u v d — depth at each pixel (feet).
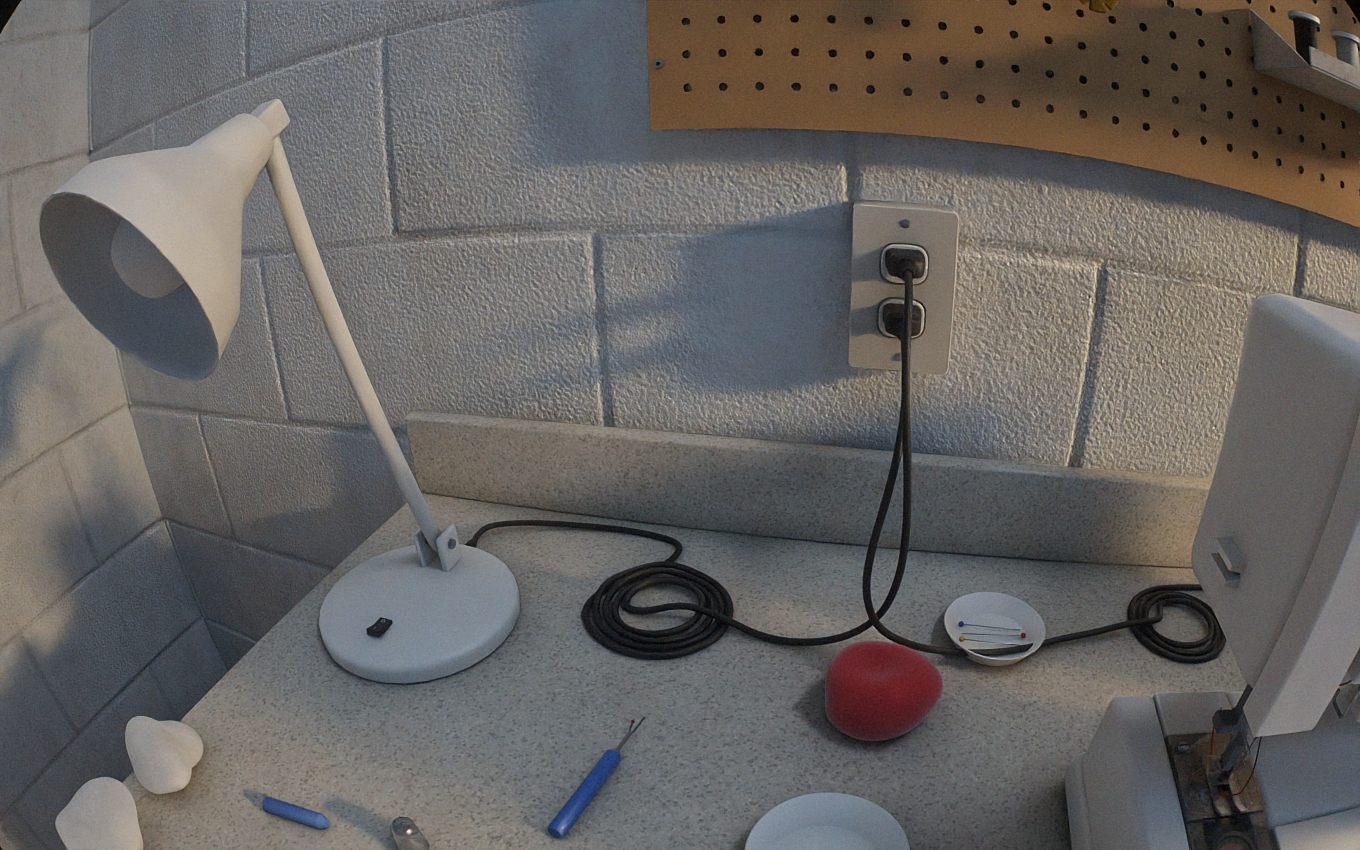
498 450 2.044
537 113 1.727
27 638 2.060
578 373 2.016
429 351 2.119
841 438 1.892
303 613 1.615
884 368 1.650
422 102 1.784
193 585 3.190
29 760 1.916
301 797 1.086
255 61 1.840
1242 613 0.589
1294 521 0.504
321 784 1.125
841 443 1.898
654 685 1.427
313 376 2.296
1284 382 0.541
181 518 2.956
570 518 2.050
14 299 1.955
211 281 0.755
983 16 1.263
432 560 1.735
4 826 1.617
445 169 1.856
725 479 1.890
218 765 1.117
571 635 1.578
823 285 1.737
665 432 1.932
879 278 1.565
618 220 1.802
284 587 2.872
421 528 1.643
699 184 1.710
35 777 1.927
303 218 1.110
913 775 1.160
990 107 1.352
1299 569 0.487
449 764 1.211
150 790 0.966
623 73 1.631
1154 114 1.229
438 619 1.518
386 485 2.401
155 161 0.694
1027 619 1.493
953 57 1.327
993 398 1.733
